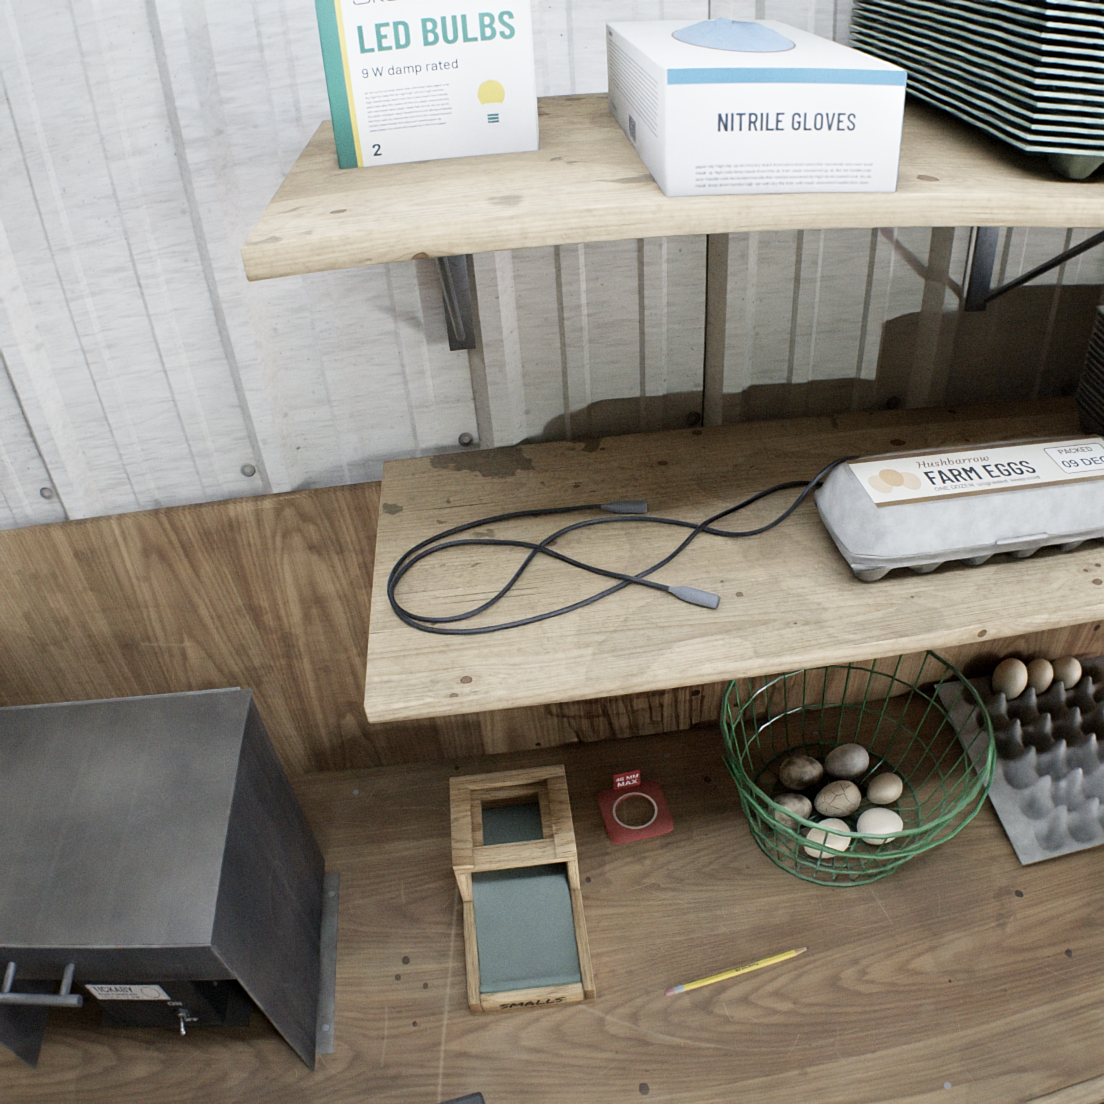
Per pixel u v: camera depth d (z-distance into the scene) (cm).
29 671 96.6
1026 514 66.4
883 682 115.8
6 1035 75.5
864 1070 78.7
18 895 64.5
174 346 78.4
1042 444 71.4
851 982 86.7
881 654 65.1
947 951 88.2
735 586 69.9
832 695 115.9
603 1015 86.0
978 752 107.0
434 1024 85.7
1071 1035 78.0
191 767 75.8
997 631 65.5
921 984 85.5
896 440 85.7
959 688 115.4
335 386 83.4
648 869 99.9
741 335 83.7
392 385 84.6
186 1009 81.5
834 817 103.1
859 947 89.9
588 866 100.7
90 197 68.9
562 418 89.2
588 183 45.8
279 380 82.4
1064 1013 80.1
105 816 71.4
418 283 78.6
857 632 65.1
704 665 63.4
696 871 99.3
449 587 71.5
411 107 50.0
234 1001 87.1
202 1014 82.5
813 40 48.6
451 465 85.6
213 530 88.0
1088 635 116.6
